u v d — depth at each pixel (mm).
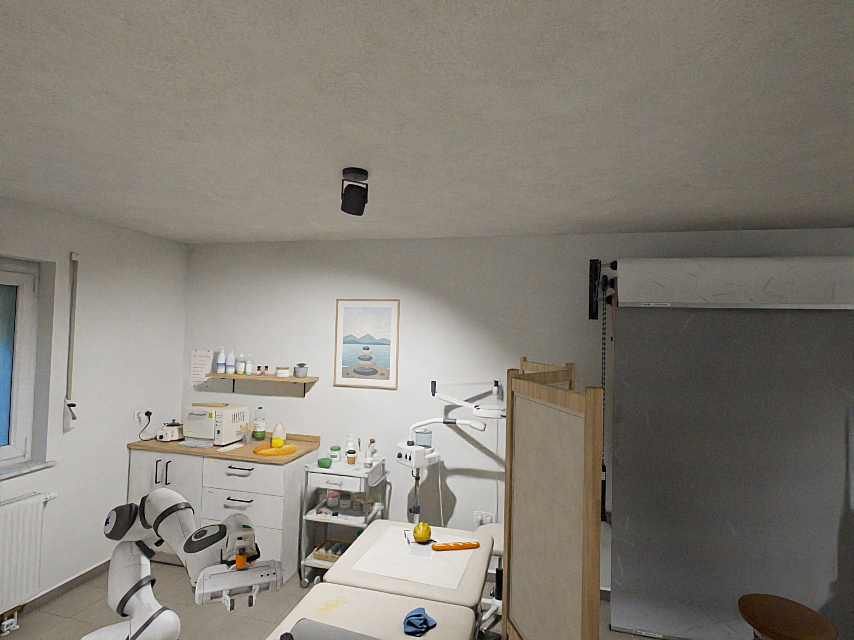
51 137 1753
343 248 3627
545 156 1813
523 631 1232
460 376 3364
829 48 1099
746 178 2002
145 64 1243
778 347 2659
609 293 3136
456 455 3350
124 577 1372
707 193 2224
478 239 3368
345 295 3608
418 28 1065
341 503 3318
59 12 1042
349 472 3068
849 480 2552
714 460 2717
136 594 1351
